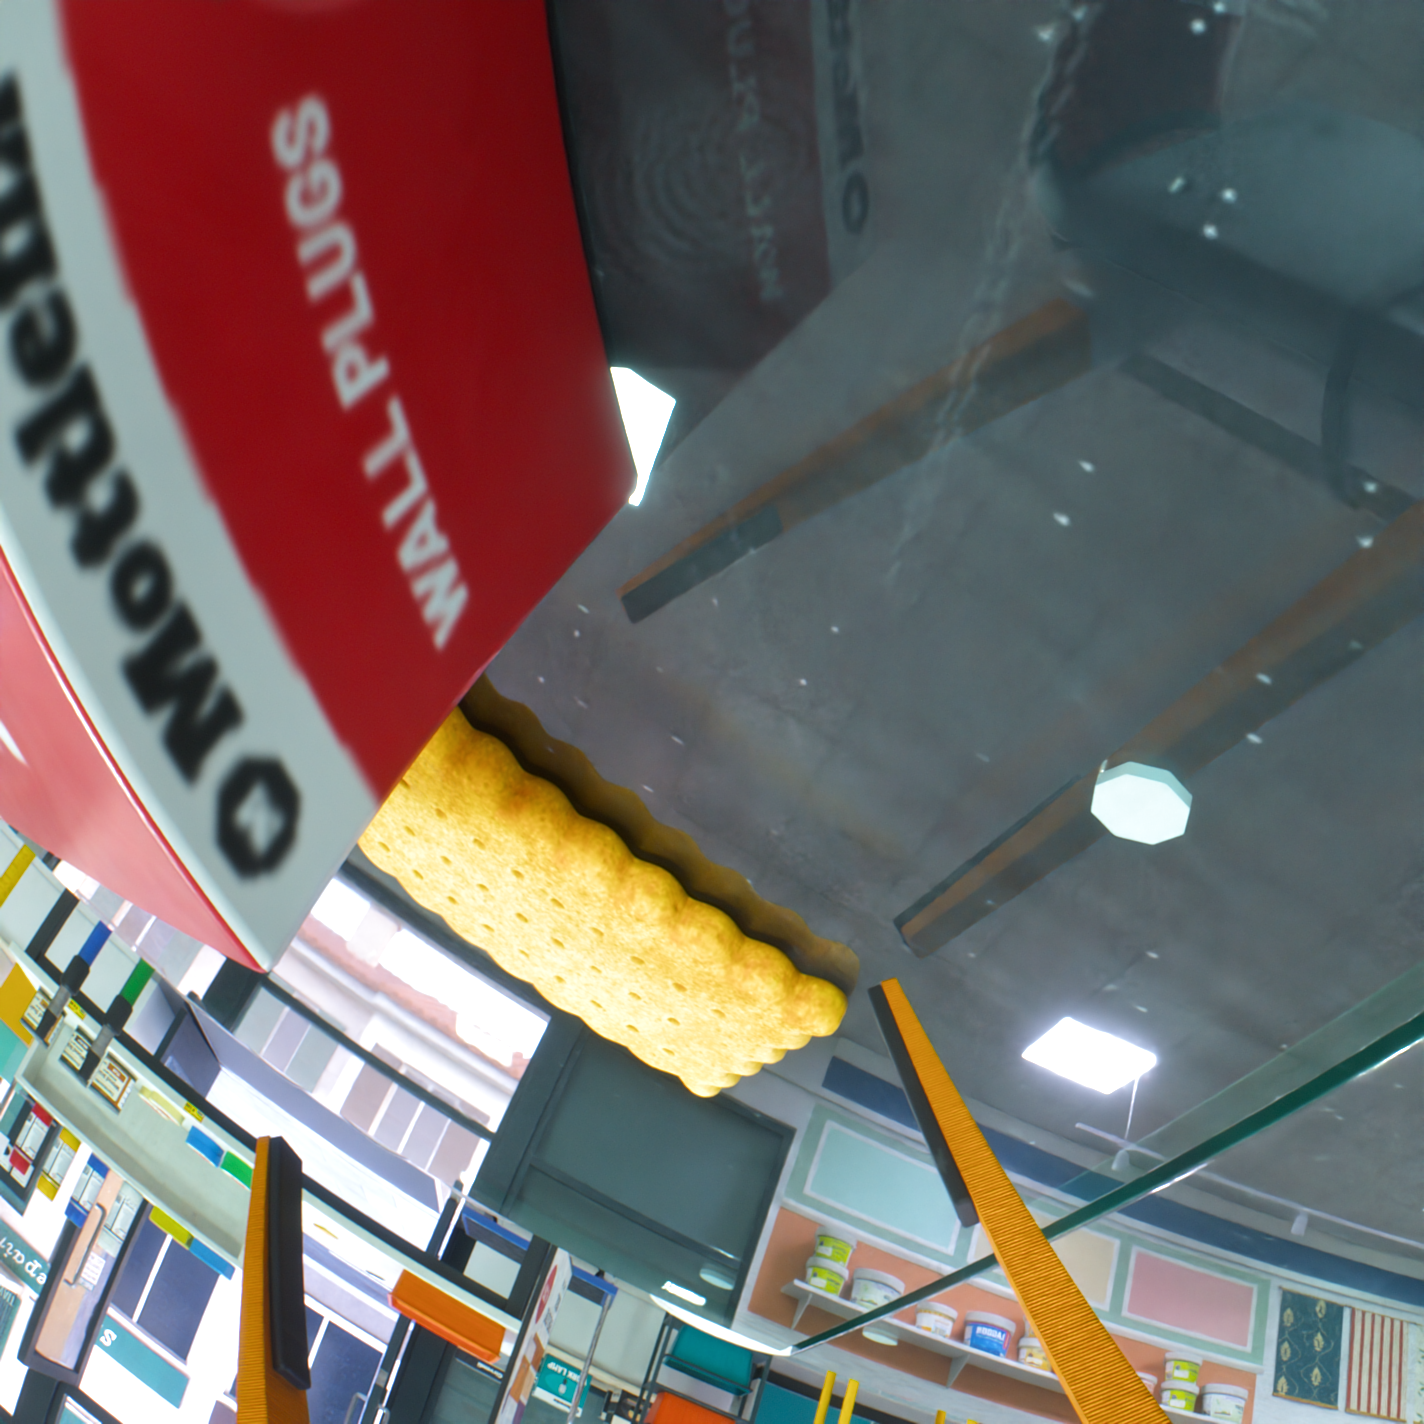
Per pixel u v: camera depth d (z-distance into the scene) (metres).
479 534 0.067
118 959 2.913
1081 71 0.079
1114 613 0.108
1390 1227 0.186
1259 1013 0.145
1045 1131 0.171
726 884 0.138
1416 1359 0.238
